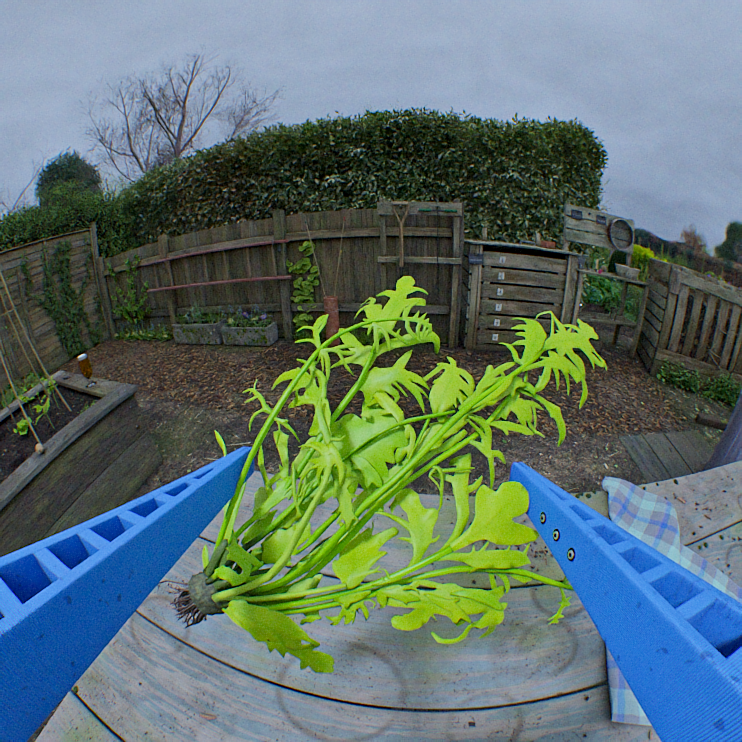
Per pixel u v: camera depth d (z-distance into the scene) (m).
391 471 0.099
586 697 0.071
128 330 3.571
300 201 3.670
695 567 0.118
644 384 1.881
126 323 3.526
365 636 0.162
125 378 2.316
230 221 3.903
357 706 0.106
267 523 0.093
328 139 3.373
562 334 0.110
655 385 1.853
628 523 0.204
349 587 0.070
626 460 1.192
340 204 3.773
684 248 13.398
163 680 0.092
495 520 0.076
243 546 0.086
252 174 3.528
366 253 2.621
